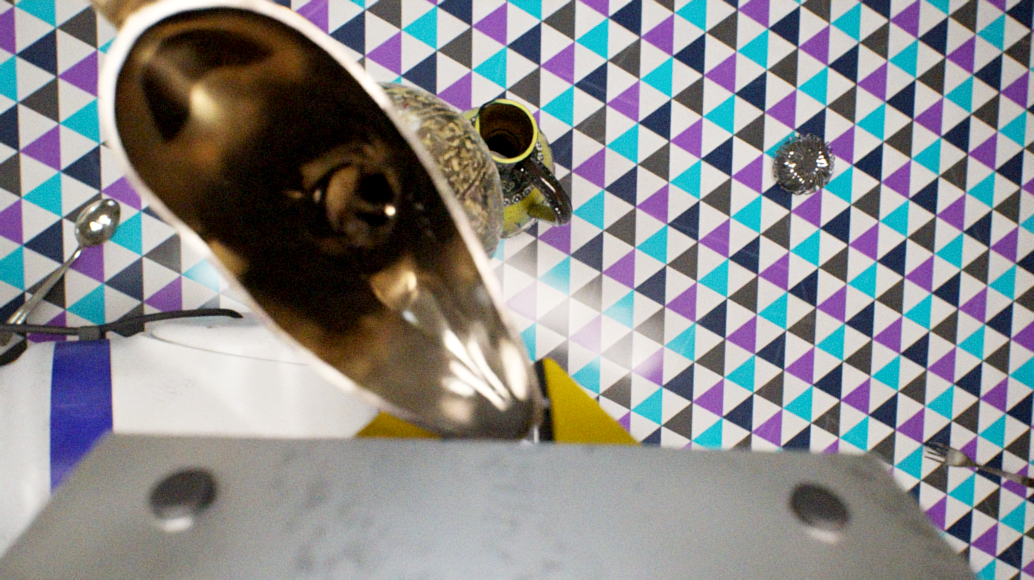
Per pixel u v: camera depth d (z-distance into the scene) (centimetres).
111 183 57.4
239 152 10.2
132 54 7.6
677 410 65.9
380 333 9.5
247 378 33.7
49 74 56.1
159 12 7.5
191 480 5.5
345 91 9.6
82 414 29.4
